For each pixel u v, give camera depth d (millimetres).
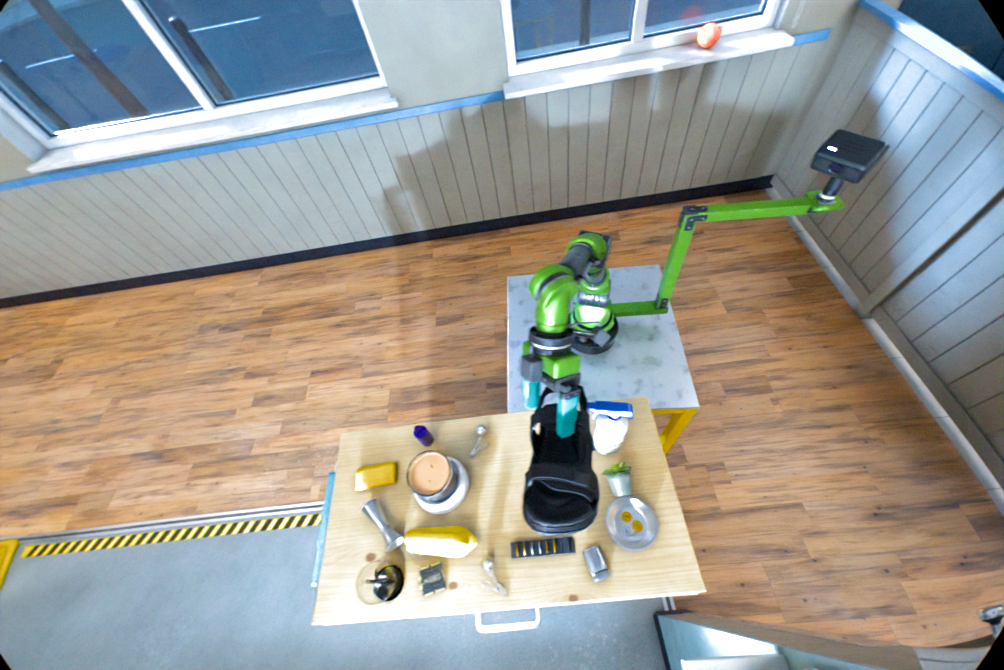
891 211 1813
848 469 1670
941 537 1504
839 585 1468
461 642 1533
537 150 2314
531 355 608
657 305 1222
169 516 1982
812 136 2206
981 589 1402
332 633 1610
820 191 905
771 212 911
